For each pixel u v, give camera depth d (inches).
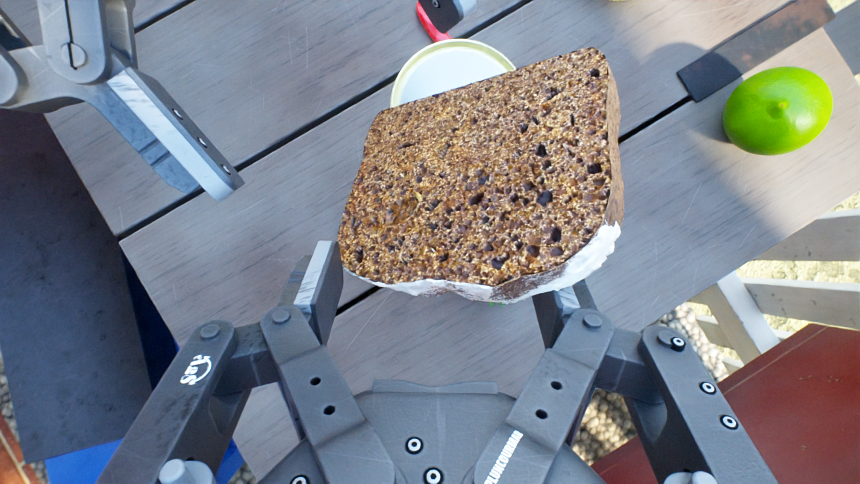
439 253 5.88
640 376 4.80
